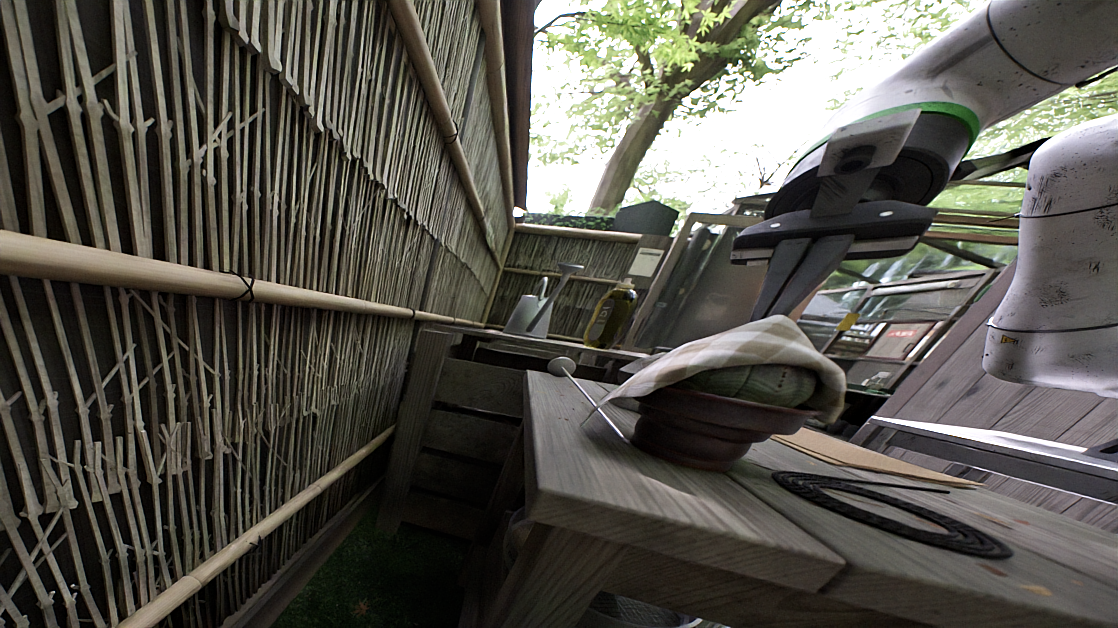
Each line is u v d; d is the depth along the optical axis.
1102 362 0.494
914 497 0.248
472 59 0.799
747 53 2.755
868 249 0.252
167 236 0.307
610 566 0.223
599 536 0.174
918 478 0.301
